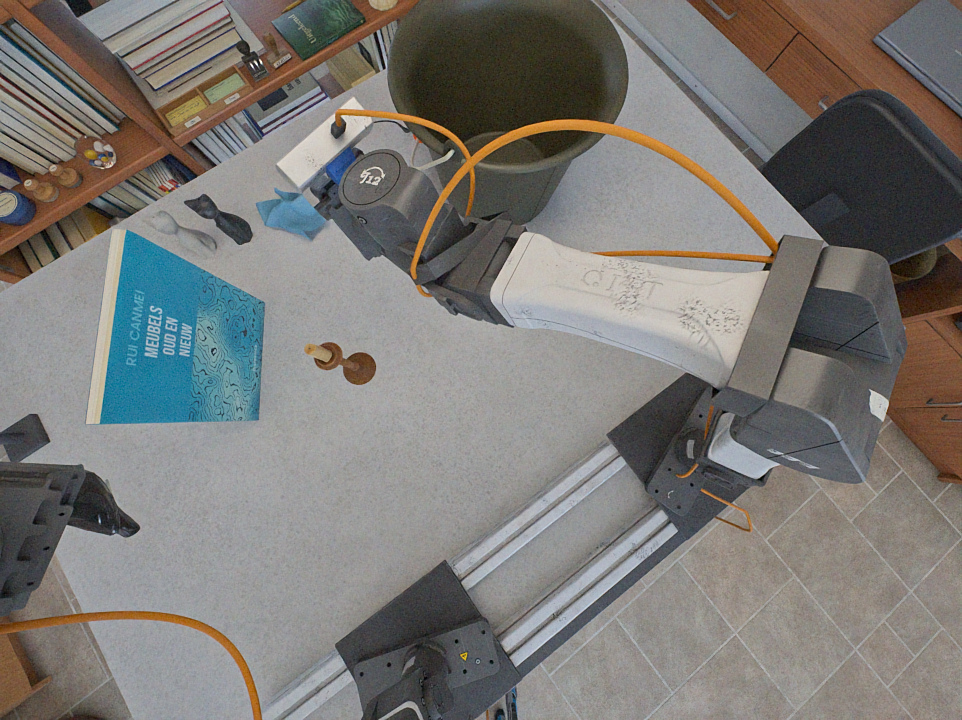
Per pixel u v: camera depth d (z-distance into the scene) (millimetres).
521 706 1284
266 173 692
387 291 651
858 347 195
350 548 571
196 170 990
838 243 906
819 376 158
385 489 588
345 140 300
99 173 879
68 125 836
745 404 176
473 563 532
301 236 669
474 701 494
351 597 558
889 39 843
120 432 601
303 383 619
